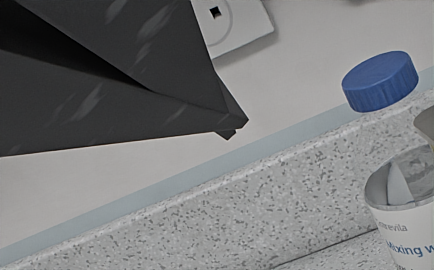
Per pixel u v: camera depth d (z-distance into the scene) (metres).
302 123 0.698
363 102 0.475
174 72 0.094
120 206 0.748
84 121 0.092
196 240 0.729
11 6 0.086
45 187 0.742
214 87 0.100
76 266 0.750
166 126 0.101
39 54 0.082
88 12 0.080
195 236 0.727
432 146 0.393
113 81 0.089
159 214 0.718
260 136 0.706
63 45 0.087
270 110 0.693
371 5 0.644
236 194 0.704
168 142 0.713
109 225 0.734
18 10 0.086
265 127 0.701
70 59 0.086
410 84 0.472
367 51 0.663
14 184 0.742
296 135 0.704
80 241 0.737
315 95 0.685
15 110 0.084
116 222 0.733
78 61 0.087
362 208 0.705
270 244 0.728
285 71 0.675
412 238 0.503
